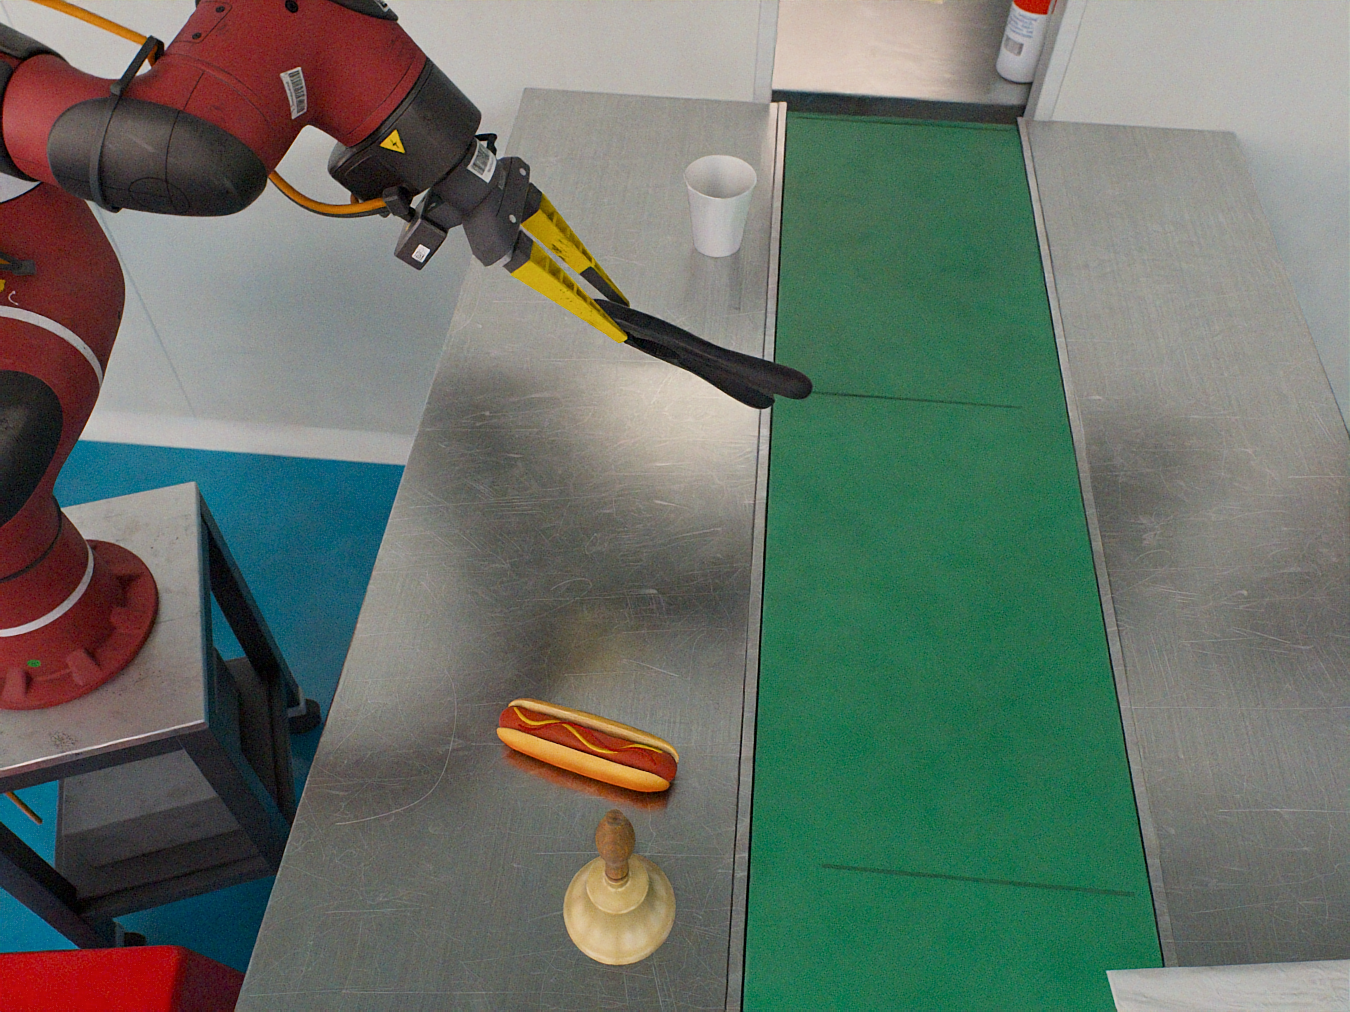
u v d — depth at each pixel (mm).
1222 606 1009
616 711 935
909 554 1037
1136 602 1011
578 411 1146
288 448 2122
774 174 1403
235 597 1455
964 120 1569
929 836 870
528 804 883
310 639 1867
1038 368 1192
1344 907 843
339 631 1878
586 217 1342
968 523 1061
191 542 1271
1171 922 834
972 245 1317
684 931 824
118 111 626
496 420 1136
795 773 901
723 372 956
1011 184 1392
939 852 862
